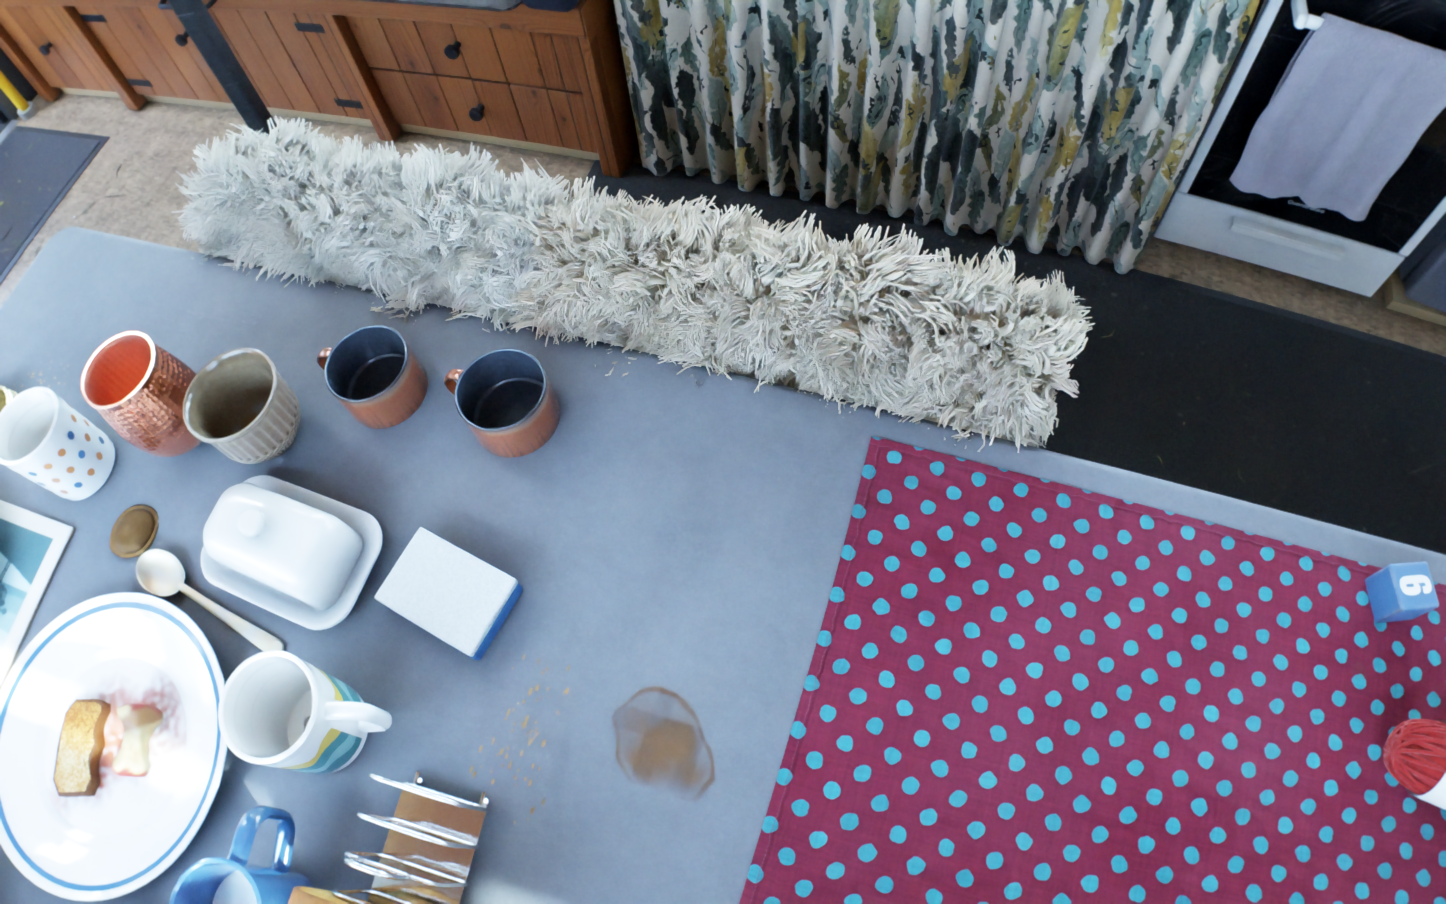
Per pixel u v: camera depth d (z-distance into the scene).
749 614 0.683
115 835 0.613
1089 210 1.624
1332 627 0.644
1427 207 1.369
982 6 1.305
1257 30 1.218
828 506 0.720
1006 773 0.616
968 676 0.650
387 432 0.773
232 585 0.699
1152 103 1.332
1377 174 1.277
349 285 0.856
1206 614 0.658
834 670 0.659
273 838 0.618
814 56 1.485
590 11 1.500
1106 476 0.717
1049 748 0.622
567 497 0.735
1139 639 0.654
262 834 0.619
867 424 0.751
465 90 1.791
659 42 1.575
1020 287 0.757
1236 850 0.577
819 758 0.630
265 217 0.847
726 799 0.622
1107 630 0.659
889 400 0.739
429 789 0.620
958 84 1.444
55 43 1.990
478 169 0.814
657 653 0.673
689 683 0.661
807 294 0.724
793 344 0.761
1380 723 0.607
